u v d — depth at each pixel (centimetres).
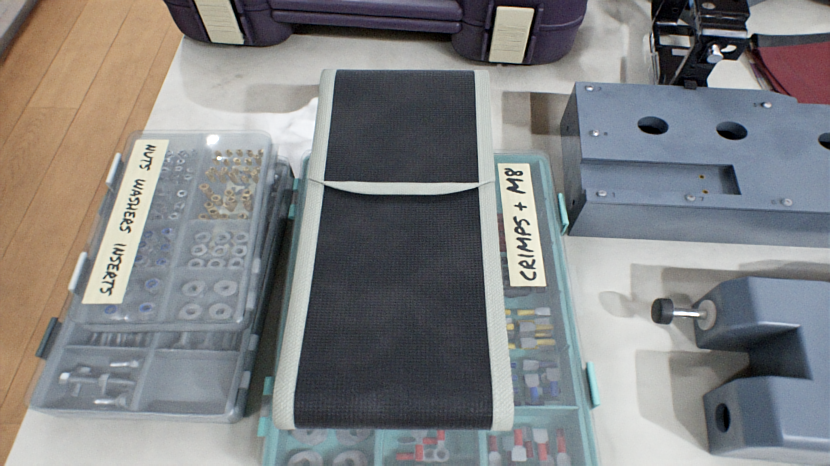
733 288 38.3
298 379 31.6
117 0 204.6
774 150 44.5
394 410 31.0
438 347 33.2
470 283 35.8
